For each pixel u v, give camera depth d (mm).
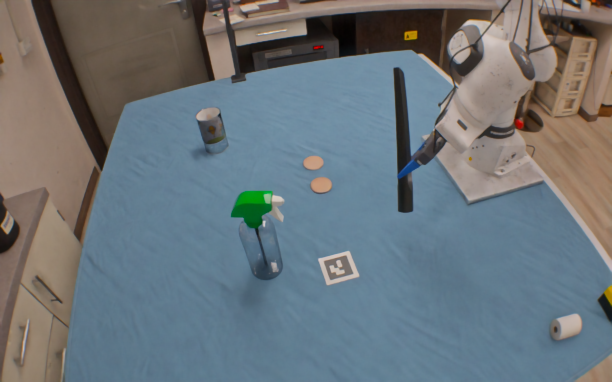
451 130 542
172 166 1067
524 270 700
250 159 1053
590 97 2324
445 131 545
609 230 1641
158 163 1086
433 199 881
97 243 868
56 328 839
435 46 1783
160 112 1319
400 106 695
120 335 676
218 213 911
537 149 2216
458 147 548
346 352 630
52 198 1747
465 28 541
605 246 1571
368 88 1295
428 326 647
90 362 626
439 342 620
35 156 1614
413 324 655
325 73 1407
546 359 546
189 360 636
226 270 786
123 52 1978
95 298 744
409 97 1233
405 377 580
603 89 2207
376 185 933
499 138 839
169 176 1035
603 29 1919
